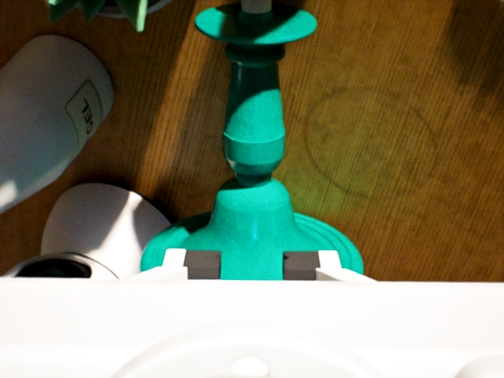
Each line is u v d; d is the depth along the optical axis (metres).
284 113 0.465
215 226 0.441
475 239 0.473
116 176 0.529
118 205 0.510
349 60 0.435
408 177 0.464
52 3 0.349
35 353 0.187
